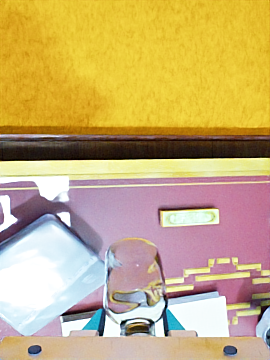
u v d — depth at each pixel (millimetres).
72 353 191
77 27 681
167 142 1203
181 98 734
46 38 670
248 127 783
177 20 720
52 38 673
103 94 701
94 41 689
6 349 195
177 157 1214
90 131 727
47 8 667
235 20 746
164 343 200
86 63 689
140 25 705
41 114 680
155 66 717
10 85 664
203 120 752
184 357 188
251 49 758
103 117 707
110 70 700
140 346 197
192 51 731
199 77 738
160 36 715
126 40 702
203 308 569
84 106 695
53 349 195
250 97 766
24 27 661
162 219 559
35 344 199
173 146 1208
